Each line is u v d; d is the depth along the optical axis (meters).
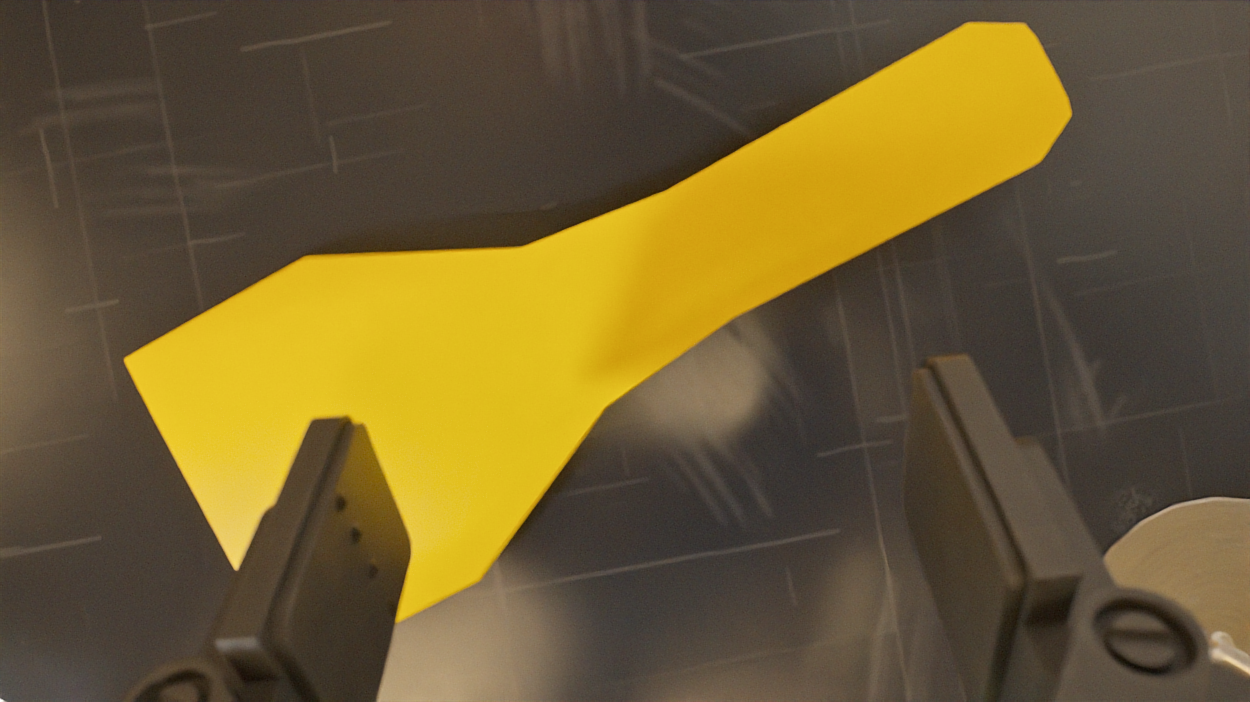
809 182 0.162
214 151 0.180
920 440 0.122
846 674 0.182
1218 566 0.180
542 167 0.180
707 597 0.182
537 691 0.182
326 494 0.114
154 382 0.179
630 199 0.180
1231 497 0.182
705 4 0.179
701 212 0.164
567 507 0.181
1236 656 0.173
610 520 0.181
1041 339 0.181
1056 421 0.181
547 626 0.182
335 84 0.179
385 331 0.173
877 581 0.182
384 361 0.174
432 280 0.172
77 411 0.180
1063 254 0.181
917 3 0.180
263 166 0.180
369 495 0.127
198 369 0.178
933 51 0.162
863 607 0.182
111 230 0.180
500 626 0.182
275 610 0.100
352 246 0.180
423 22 0.179
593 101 0.180
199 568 0.181
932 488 0.118
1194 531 0.180
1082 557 0.099
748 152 0.165
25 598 0.181
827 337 0.181
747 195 0.163
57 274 0.180
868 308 0.181
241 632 0.096
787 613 0.182
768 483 0.181
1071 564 0.090
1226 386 0.181
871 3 0.180
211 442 0.178
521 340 0.170
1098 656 0.084
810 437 0.181
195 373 0.178
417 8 0.179
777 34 0.180
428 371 0.173
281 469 0.177
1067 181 0.180
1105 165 0.180
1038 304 0.181
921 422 0.120
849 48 0.180
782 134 0.164
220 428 0.178
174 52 0.179
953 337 0.181
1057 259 0.181
